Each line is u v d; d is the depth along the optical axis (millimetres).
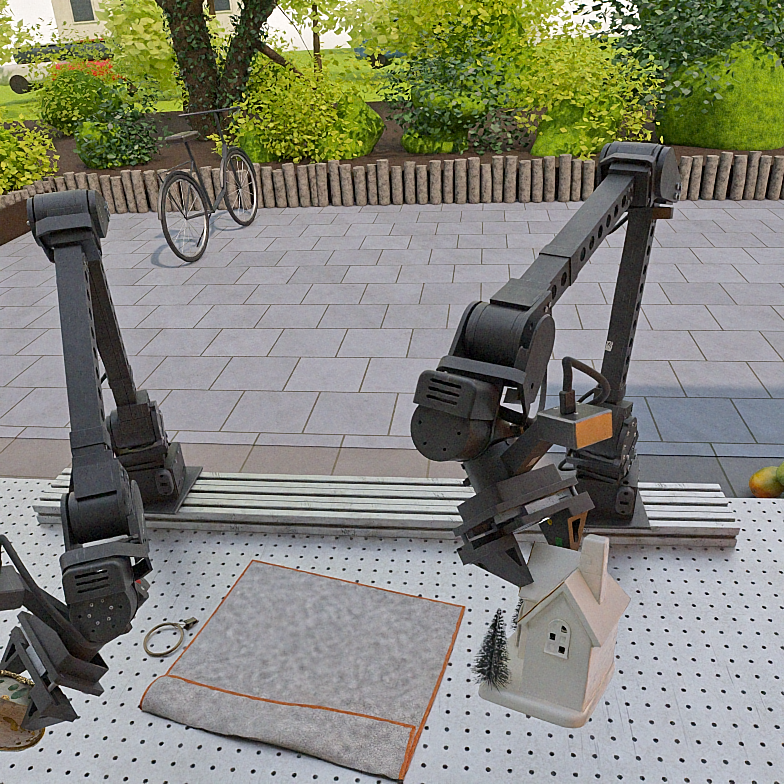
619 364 1009
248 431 3208
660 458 2861
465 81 11226
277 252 5674
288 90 12086
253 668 937
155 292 4971
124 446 1130
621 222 979
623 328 996
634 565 1079
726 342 3785
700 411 3162
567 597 518
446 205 6776
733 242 5349
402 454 2987
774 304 4225
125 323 4473
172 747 840
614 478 1079
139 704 886
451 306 4440
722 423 3063
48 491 1263
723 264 4909
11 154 6646
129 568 693
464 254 5377
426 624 992
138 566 725
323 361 3823
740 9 6481
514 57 10949
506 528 598
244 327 4307
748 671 893
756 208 6205
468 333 633
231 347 4051
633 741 817
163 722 872
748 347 3718
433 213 6527
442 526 1144
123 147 7725
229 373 3751
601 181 883
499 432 624
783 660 904
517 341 605
